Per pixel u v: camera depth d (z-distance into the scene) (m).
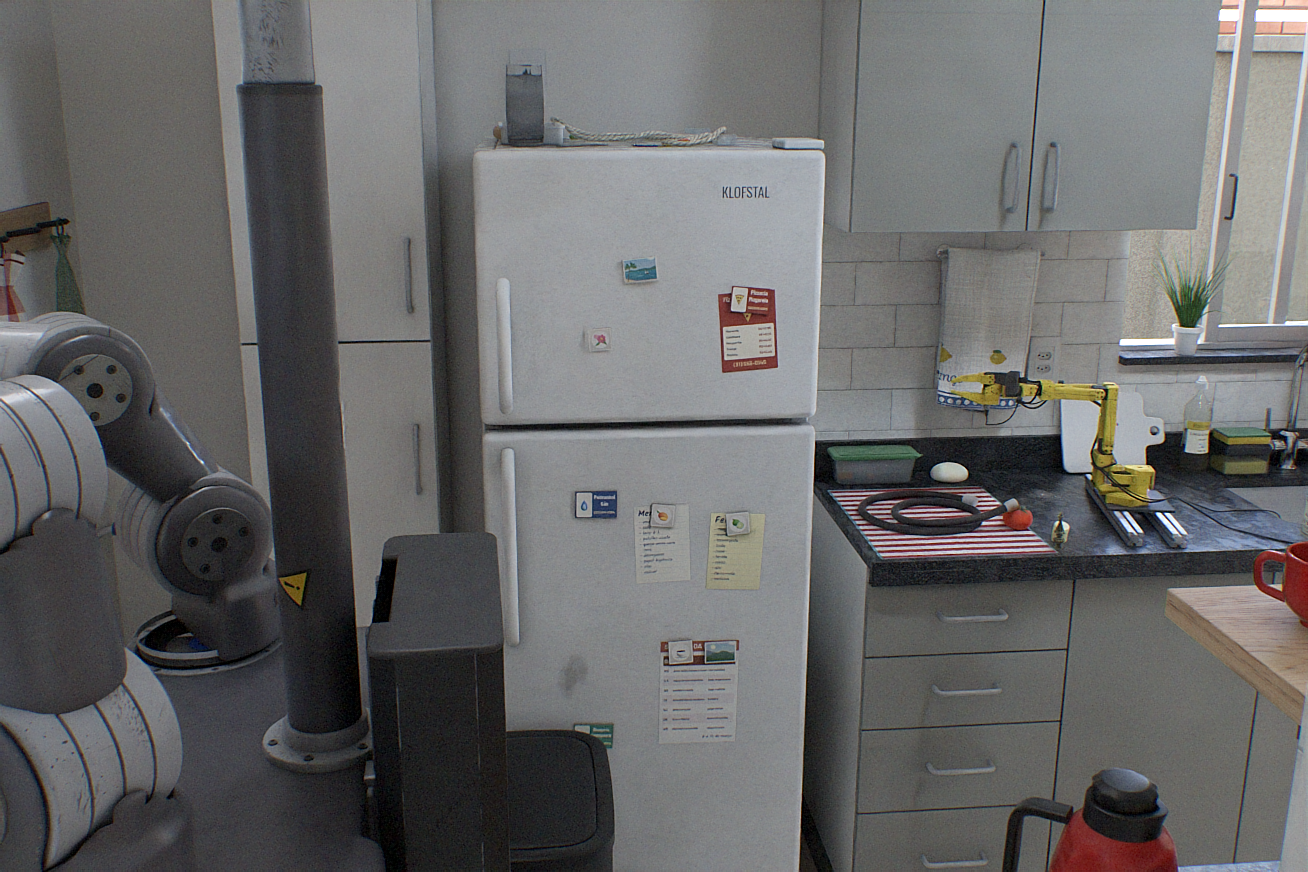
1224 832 2.714
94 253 2.717
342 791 0.858
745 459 2.282
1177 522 2.673
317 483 0.849
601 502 2.270
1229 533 2.608
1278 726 2.658
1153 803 1.137
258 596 1.044
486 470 2.240
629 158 2.122
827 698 2.841
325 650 0.880
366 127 2.312
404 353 2.428
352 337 2.409
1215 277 3.022
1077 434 3.011
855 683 2.590
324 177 0.815
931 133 2.506
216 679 1.020
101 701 0.677
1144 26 2.495
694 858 2.488
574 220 2.138
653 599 2.335
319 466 0.847
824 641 2.857
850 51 2.508
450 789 0.829
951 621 2.474
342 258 2.369
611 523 2.287
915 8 2.440
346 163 2.325
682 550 2.314
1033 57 2.488
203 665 1.040
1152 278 4.239
